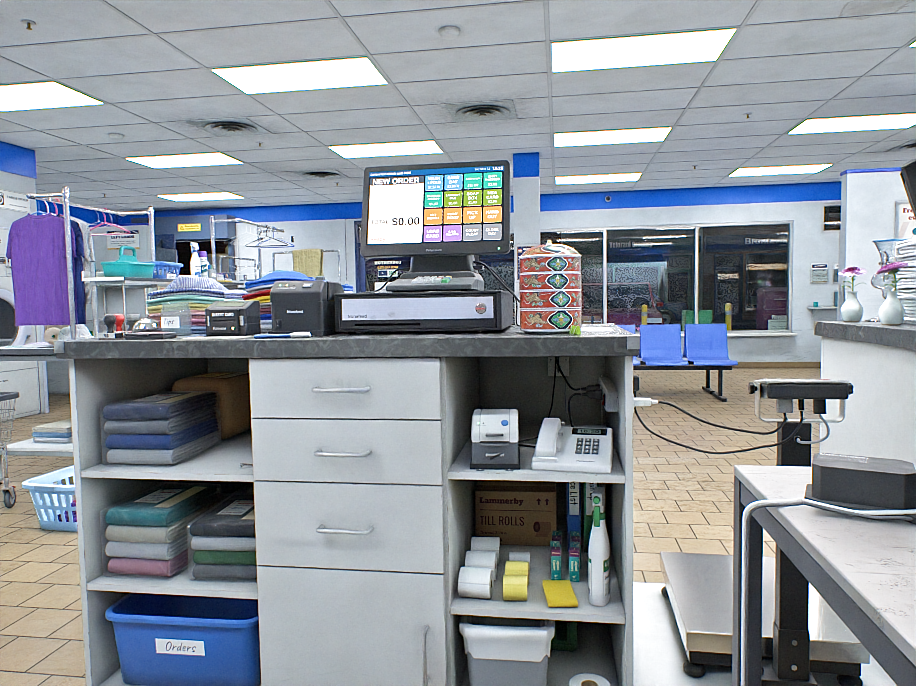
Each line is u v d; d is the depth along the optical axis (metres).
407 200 1.864
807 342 10.187
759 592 1.044
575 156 7.874
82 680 2.033
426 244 1.831
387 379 1.586
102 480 1.838
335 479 1.623
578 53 4.544
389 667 1.632
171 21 3.927
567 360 2.162
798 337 10.203
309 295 1.719
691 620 1.693
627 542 1.541
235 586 1.737
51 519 3.513
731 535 3.160
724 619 1.695
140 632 1.784
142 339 1.721
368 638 1.636
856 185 5.690
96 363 1.818
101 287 8.590
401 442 1.591
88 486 1.783
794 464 1.498
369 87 5.202
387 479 1.602
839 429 1.955
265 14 3.855
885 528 0.771
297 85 5.105
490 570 1.661
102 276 4.240
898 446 1.615
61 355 1.703
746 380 8.881
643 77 5.083
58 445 4.315
